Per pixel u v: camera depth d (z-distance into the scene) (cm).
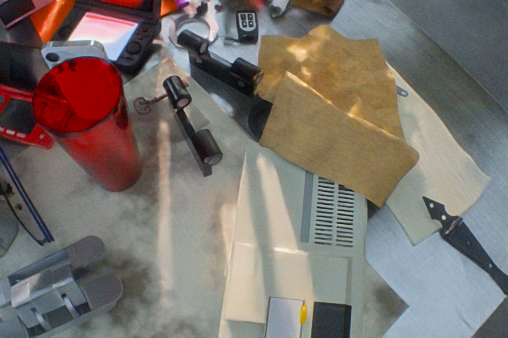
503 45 188.0
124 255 45.1
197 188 49.1
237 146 51.8
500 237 48.2
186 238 46.4
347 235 43.1
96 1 57.9
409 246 47.3
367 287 44.8
